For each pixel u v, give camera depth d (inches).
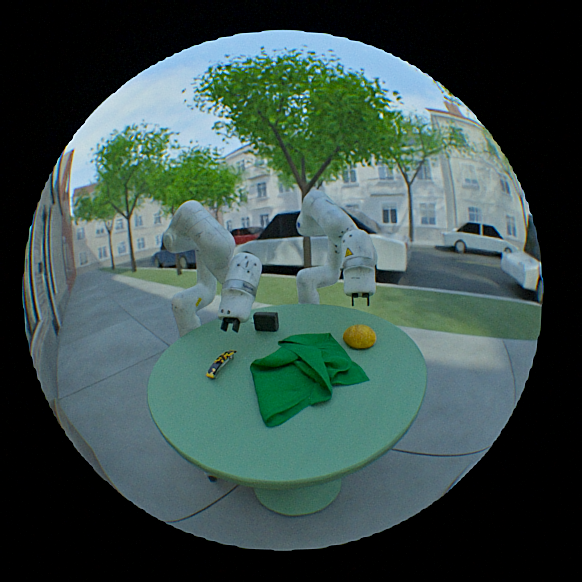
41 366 26.54
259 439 9.52
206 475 25.01
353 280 18.53
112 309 128.90
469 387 36.63
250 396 12.94
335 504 20.47
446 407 34.26
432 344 60.18
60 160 48.00
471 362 45.23
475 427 23.94
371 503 18.67
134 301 144.91
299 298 31.47
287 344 18.05
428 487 16.46
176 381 14.41
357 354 16.40
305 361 15.19
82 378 49.01
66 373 48.25
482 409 27.43
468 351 50.60
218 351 18.73
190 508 18.37
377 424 9.45
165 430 9.62
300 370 14.73
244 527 16.07
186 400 12.43
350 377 13.72
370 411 10.50
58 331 86.81
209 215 19.93
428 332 67.95
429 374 47.10
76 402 35.99
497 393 28.41
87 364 58.42
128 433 33.25
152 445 31.90
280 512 19.57
